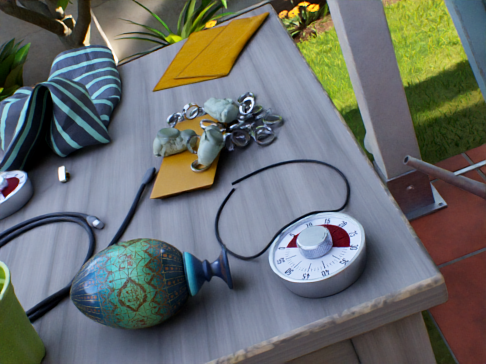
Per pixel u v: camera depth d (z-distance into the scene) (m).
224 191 0.646
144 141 0.801
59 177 0.785
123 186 0.729
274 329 0.474
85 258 0.630
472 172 1.672
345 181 0.582
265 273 0.527
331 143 0.645
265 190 0.621
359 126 2.042
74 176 0.793
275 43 0.898
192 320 0.513
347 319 0.464
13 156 0.807
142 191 0.694
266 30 0.949
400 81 1.423
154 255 0.492
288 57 0.846
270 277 0.521
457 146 1.773
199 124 0.722
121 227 0.651
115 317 0.487
